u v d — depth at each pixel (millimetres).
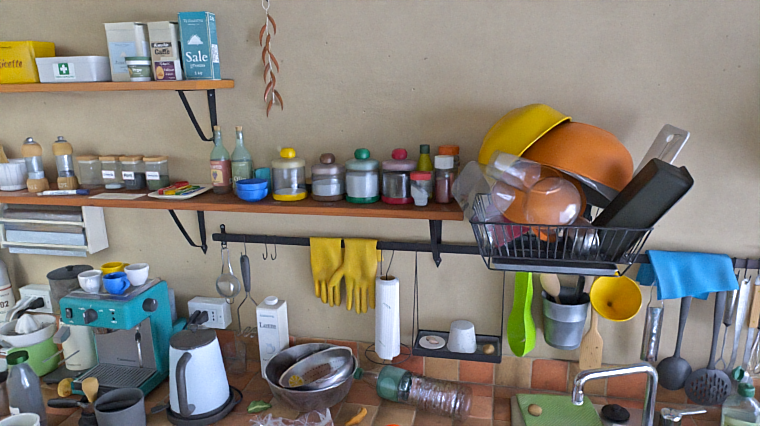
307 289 1628
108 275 1489
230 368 1676
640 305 1305
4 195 1544
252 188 1373
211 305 1656
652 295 1407
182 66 1438
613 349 1467
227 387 1465
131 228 1710
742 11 1204
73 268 1633
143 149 1628
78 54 1594
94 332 1475
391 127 1445
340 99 1456
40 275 1841
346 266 1514
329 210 1328
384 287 1450
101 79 1437
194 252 1682
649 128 1308
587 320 1463
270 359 1520
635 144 1324
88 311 1429
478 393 1520
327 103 1467
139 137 1621
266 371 1473
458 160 1397
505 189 1178
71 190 1526
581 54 1298
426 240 1505
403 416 1422
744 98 1247
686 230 1348
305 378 1542
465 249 1449
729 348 1399
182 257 1696
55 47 1604
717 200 1315
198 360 1376
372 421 1407
